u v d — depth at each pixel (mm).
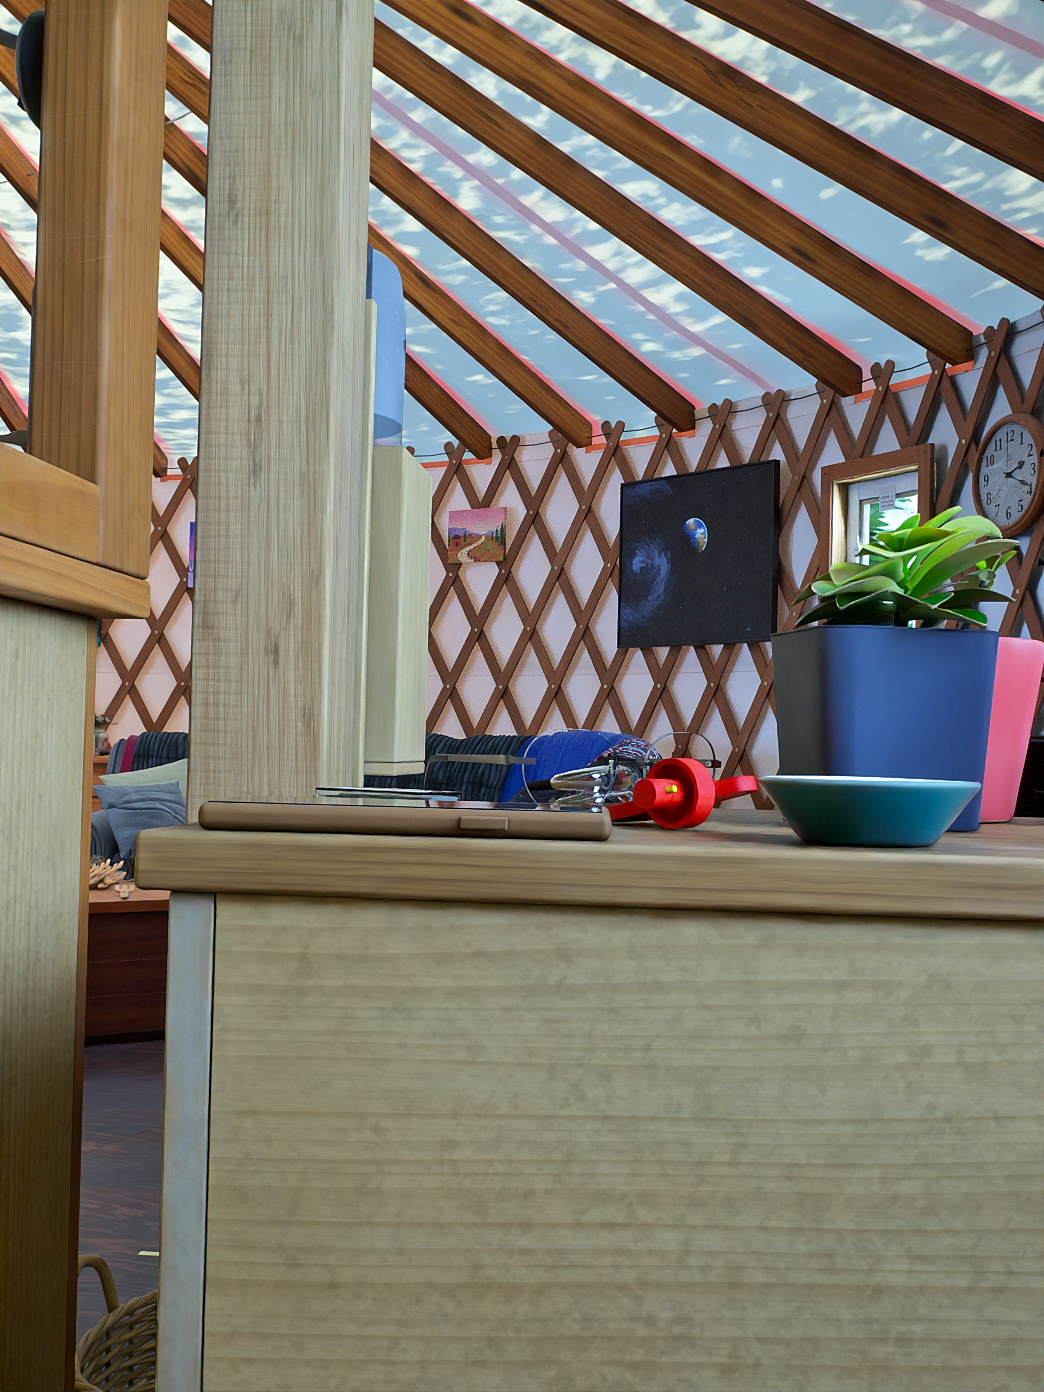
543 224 5751
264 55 1043
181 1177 596
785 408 6340
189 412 7823
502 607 7465
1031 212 4574
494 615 7491
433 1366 585
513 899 582
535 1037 585
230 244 1042
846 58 4091
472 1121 586
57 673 938
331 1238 590
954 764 737
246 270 1040
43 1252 936
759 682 6405
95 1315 2448
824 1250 573
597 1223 581
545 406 6939
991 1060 569
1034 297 5062
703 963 580
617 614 7033
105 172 925
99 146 926
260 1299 592
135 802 6283
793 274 5466
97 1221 2923
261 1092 594
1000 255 4736
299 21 1041
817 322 5767
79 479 888
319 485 1032
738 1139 577
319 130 1038
